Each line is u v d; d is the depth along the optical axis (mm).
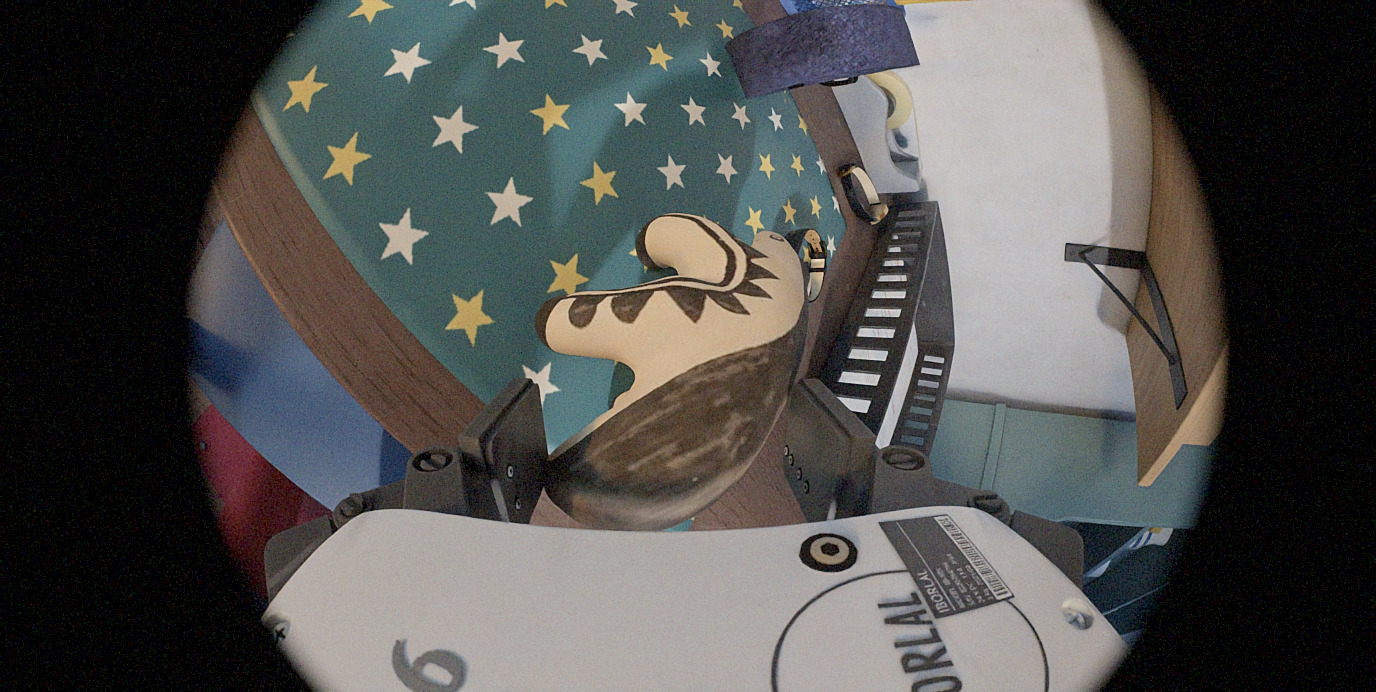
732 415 94
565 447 108
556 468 103
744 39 161
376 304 94
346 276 84
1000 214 387
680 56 176
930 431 471
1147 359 250
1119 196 240
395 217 95
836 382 296
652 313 109
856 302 347
